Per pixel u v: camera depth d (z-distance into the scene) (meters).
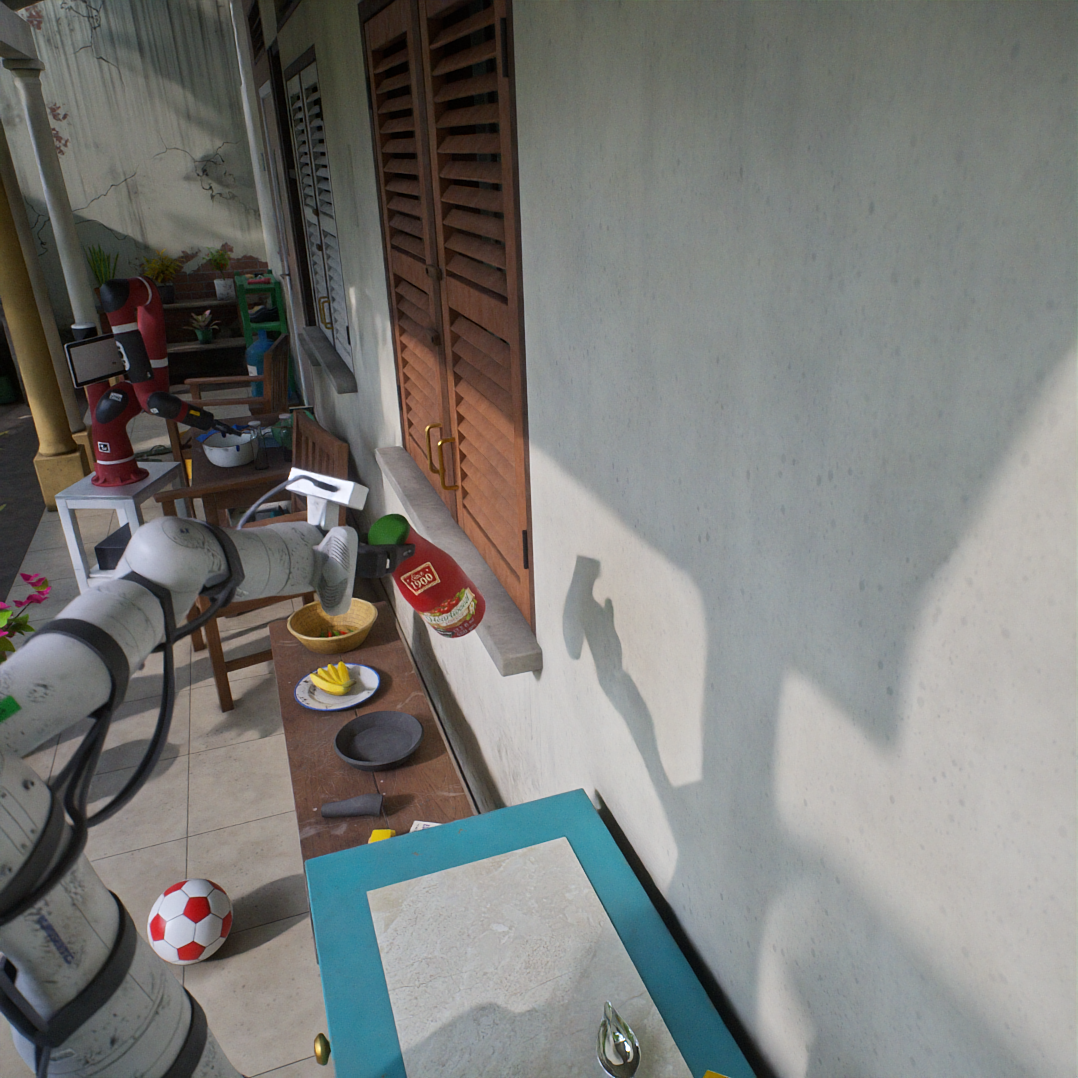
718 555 0.889
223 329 7.849
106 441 3.498
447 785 2.008
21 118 6.856
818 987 0.843
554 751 1.578
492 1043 0.982
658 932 1.111
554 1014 1.011
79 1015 0.563
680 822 1.091
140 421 6.493
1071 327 0.481
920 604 0.624
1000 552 0.550
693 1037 0.983
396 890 1.184
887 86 0.578
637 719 1.171
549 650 1.507
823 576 0.727
